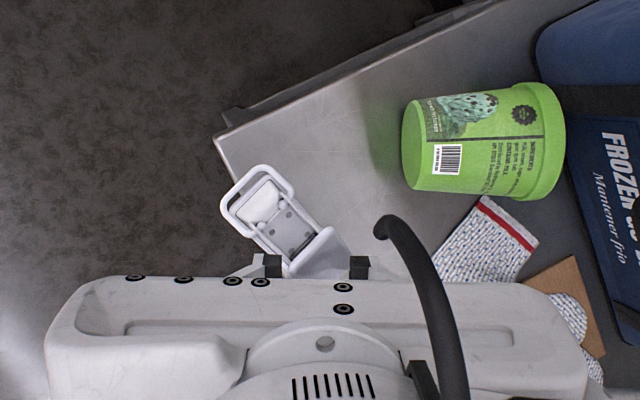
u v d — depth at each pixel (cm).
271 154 45.9
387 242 50.0
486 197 50.9
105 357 16.8
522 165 41.6
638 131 41.3
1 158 120.7
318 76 109.6
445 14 113.2
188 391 17.2
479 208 51.0
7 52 116.7
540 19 49.0
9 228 124.0
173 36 123.6
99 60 121.1
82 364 16.8
